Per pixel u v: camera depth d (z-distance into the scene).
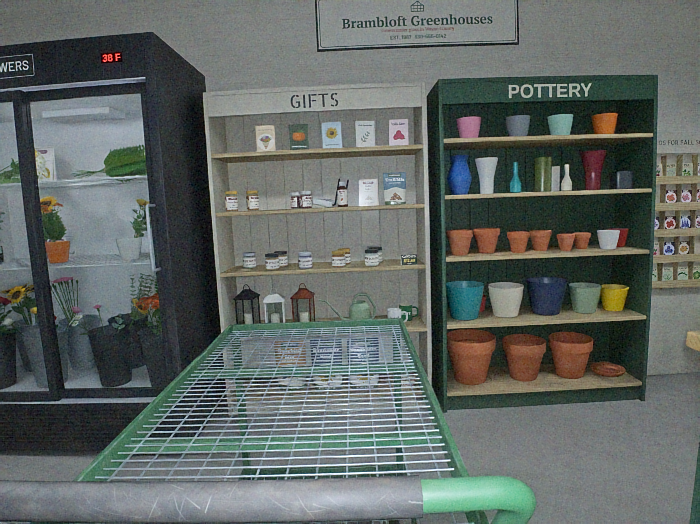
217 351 1.359
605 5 2.611
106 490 0.337
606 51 2.647
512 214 2.763
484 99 2.327
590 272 2.807
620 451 2.049
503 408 2.563
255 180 2.747
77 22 2.644
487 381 2.667
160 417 0.945
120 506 0.329
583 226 2.770
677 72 2.658
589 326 2.853
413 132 2.704
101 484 0.343
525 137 2.351
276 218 2.777
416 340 2.872
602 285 2.701
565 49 2.648
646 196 2.430
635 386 2.555
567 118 2.395
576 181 2.734
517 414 2.481
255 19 2.639
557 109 2.679
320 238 2.791
